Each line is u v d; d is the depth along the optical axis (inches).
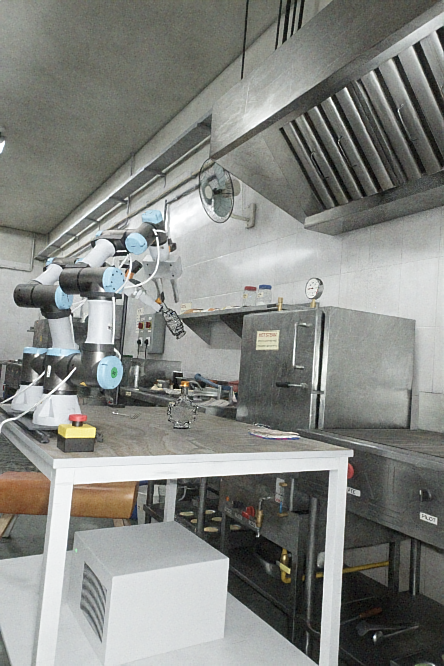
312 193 100.11
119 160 242.24
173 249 66.08
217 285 152.69
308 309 78.71
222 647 60.05
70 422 53.71
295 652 60.24
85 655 56.60
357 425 78.80
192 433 62.34
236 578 101.48
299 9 129.32
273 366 85.10
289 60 74.47
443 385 82.94
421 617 72.68
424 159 78.86
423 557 83.29
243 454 50.96
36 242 400.95
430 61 69.47
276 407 83.29
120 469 44.68
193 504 119.04
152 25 144.15
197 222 168.96
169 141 197.58
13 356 391.10
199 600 60.43
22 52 162.30
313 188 99.73
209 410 94.82
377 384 81.12
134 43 152.80
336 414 76.69
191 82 170.98
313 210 103.30
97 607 57.95
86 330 234.95
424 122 76.82
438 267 85.94
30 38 154.85
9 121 211.09
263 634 63.62
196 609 60.20
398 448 59.17
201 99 175.46
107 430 59.60
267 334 87.44
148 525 72.66
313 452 55.75
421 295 88.33
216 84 166.40
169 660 56.73
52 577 41.61
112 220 254.23
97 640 56.90
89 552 62.18
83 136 219.23
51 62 166.29
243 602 91.53
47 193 300.91
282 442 60.47
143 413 81.44
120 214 243.65
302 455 54.93
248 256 138.91
